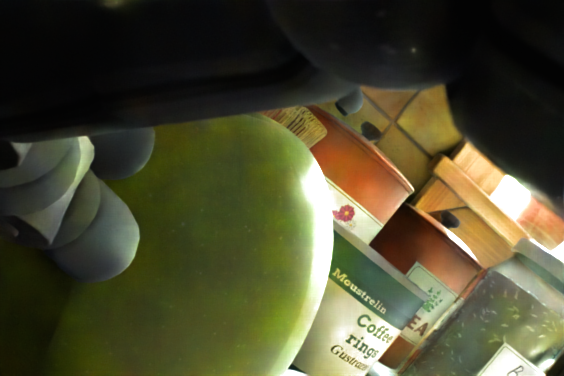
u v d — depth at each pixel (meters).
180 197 0.142
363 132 0.663
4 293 0.144
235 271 0.148
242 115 0.163
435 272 0.677
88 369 0.144
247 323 0.152
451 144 0.820
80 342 0.142
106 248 0.085
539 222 0.912
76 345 0.142
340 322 0.394
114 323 0.141
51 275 0.140
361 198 0.613
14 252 0.143
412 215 0.686
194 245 0.143
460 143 0.818
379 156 0.606
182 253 0.142
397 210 0.704
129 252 0.088
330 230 0.175
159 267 0.141
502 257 0.876
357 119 0.774
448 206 0.827
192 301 0.144
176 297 0.143
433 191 0.815
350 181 0.607
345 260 0.392
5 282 0.144
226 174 0.148
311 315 0.173
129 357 0.144
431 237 0.675
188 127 0.148
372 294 0.395
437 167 0.801
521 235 0.868
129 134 0.094
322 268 0.170
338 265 0.392
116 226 0.085
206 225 0.144
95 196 0.081
